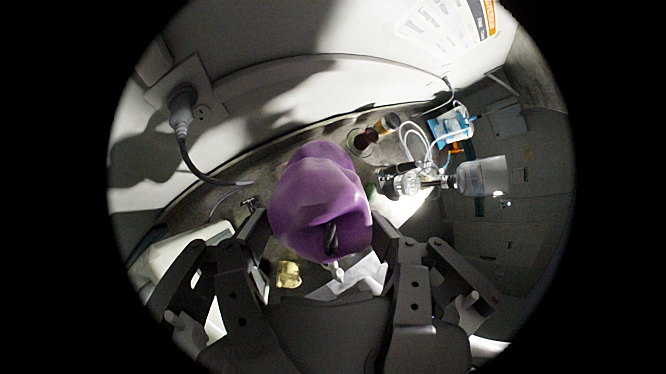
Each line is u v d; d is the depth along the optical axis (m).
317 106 0.259
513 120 0.471
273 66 0.093
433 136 0.637
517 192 0.644
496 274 0.872
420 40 0.116
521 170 0.552
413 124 0.580
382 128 0.406
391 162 0.488
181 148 0.050
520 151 0.519
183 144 0.052
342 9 0.056
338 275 0.254
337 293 0.466
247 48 0.061
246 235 0.052
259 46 0.067
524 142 0.434
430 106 0.719
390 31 0.096
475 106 0.874
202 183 0.201
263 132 0.239
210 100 0.082
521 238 0.526
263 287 0.198
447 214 1.887
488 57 0.125
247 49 0.062
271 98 0.159
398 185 0.409
